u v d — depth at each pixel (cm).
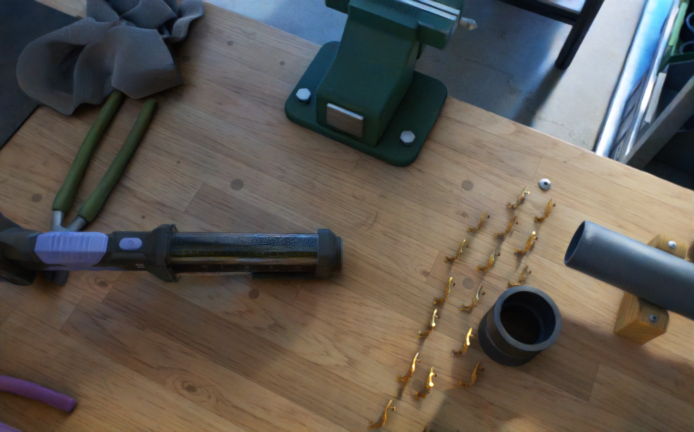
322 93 64.1
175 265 57.5
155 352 58.5
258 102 71.8
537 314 57.4
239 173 67.5
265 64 74.3
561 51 183.7
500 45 193.8
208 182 66.9
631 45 194.8
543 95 185.3
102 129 68.7
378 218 65.3
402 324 60.2
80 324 59.6
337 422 56.0
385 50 63.8
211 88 72.6
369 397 57.1
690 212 66.4
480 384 57.8
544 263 63.4
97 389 56.9
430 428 55.9
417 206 66.1
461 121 71.1
